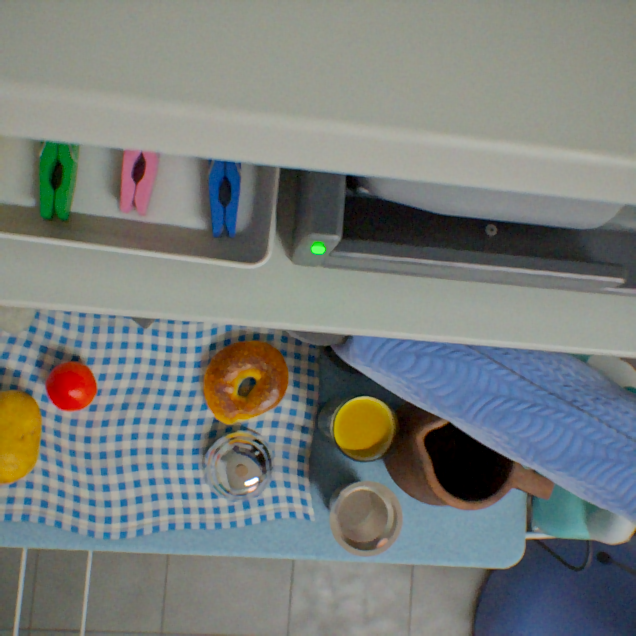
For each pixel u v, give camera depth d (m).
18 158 0.387
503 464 0.730
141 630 1.640
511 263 0.378
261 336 0.858
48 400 0.820
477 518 0.871
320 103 0.101
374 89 0.102
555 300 0.421
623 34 0.108
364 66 0.102
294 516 0.843
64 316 0.830
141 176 0.394
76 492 0.813
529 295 0.420
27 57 0.096
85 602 1.514
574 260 0.384
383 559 0.853
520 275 0.382
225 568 1.677
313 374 0.860
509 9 0.106
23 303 0.383
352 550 0.758
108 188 0.391
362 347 0.488
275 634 1.677
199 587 1.665
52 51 0.097
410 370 0.487
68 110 0.100
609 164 0.107
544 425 0.492
